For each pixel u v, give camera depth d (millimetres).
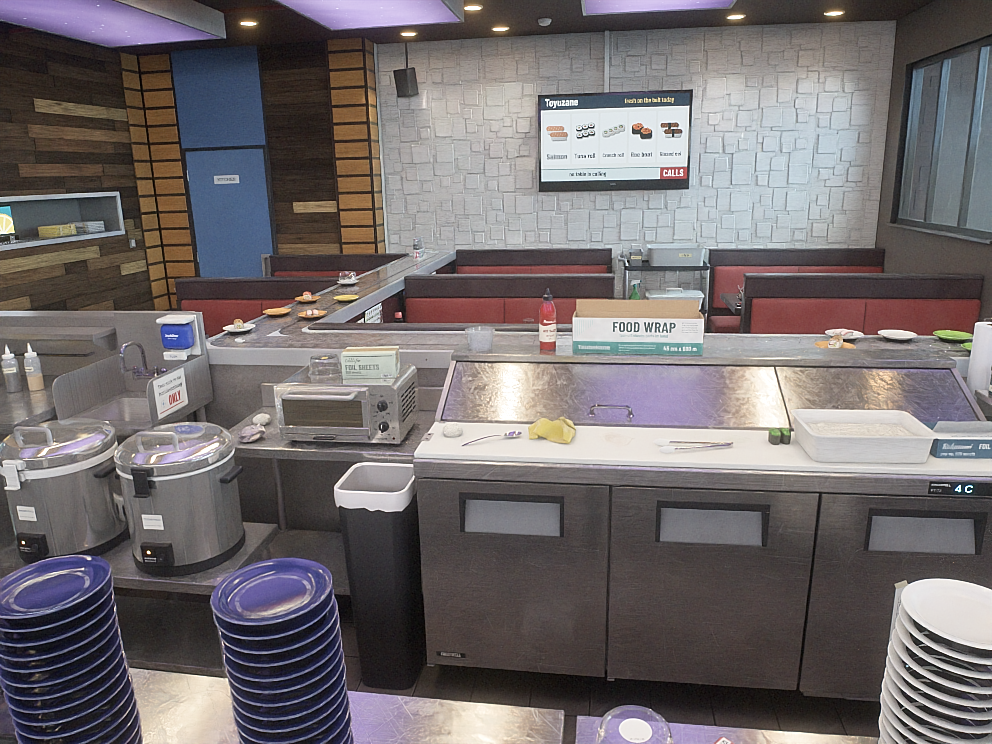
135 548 2303
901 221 5907
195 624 2603
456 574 2272
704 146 6383
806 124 6205
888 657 924
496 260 6783
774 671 2192
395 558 2313
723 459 2070
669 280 6723
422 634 2780
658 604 2192
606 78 6308
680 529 2132
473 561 2251
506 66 6453
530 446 2210
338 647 920
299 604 867
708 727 1110
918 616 853
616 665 2272
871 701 2344
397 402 2507
